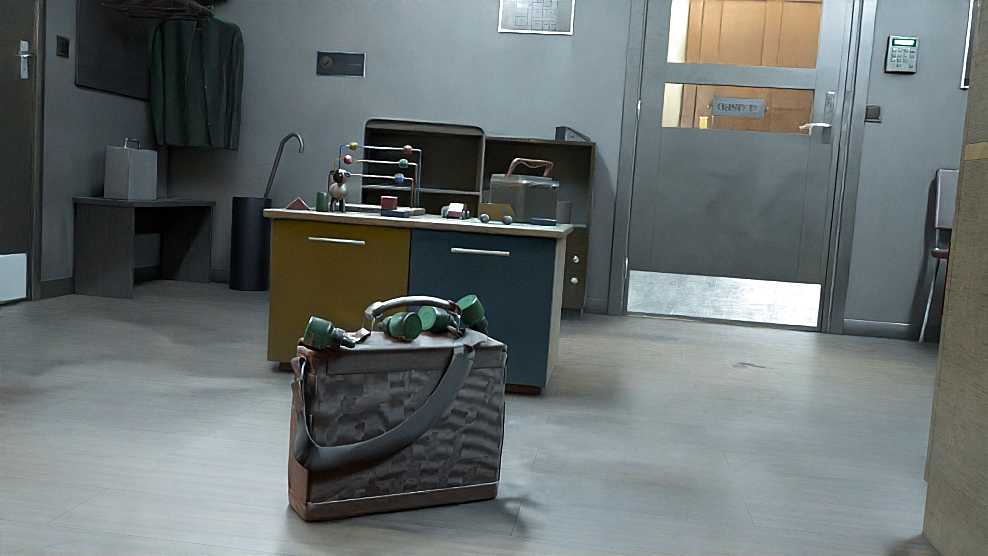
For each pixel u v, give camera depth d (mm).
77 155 4120
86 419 2132
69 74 4014
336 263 2718
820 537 1677
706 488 1923
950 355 1659
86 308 3773
